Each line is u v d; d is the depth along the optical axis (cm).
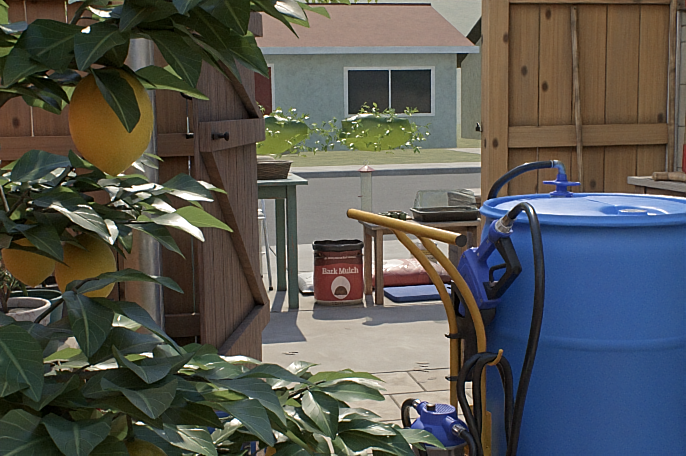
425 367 404.8
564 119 399.9
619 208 198.6
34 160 92.4
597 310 185.5
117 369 55.1
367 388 103.4
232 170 325.1
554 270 188.3
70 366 67.5
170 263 375.4
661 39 403.9
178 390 55.1
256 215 371.4
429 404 197.2
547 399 191.4
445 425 193.1
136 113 58.9
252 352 361.4
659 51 404.4
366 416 95.8
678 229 187.3
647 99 406.1
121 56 61.4
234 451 85.0
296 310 523.9
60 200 81.7
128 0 61.4
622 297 184.7
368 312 515.8
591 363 186.8
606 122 403.8
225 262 313.0
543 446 193.0
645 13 401.0
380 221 195.6
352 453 89.9
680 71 400.0
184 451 84.0
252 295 361.2
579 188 392.0
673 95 391.4
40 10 354.3
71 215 80.3
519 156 398.1
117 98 59.1
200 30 64.1
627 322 185.0
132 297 126.9
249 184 356.8
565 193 221.8
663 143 406.0
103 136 63.7
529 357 163.5
